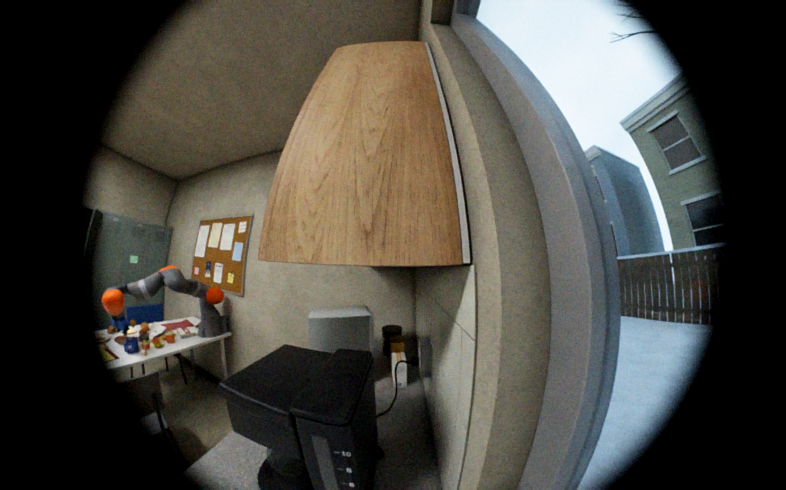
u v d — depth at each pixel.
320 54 0.601
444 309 0.306
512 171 0.154
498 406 0.101
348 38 0.541
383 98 0.255
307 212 0.203
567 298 0.103
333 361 0.262
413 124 0.237
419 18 0.446
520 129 0.155
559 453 0.052
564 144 0.113
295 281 1.081
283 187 0.213
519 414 0.096
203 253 1.103
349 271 1.103
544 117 0.121
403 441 0.276
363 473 0.124
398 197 0.207
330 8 0.375
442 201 0.206
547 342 0.114
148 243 0.837
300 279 1.085
